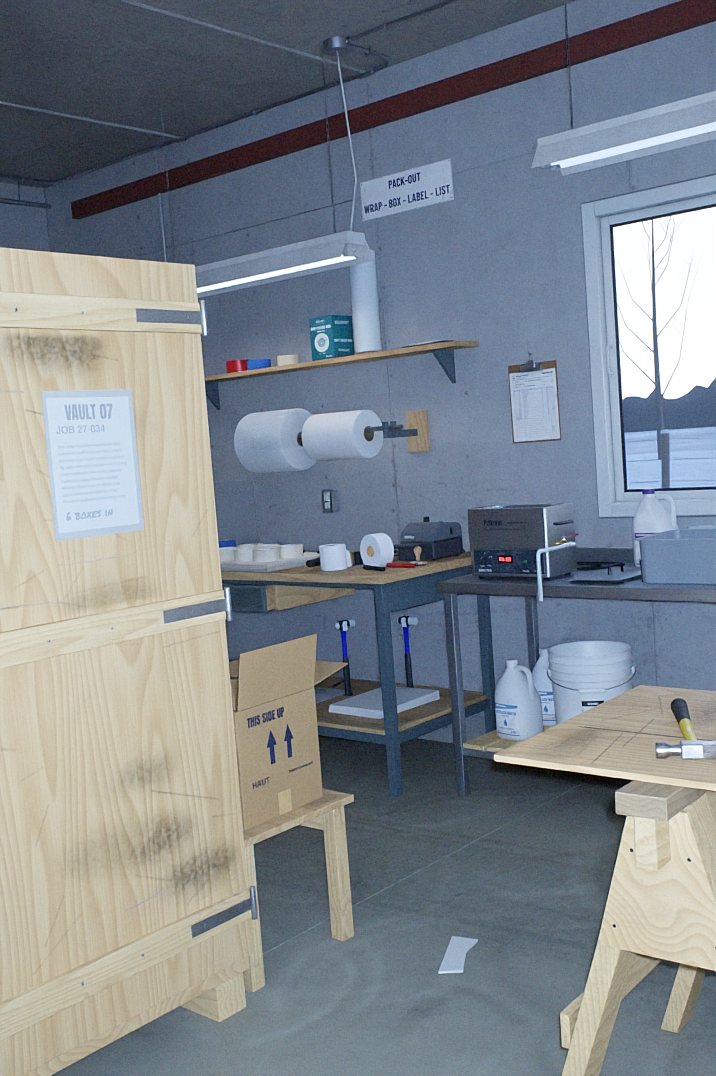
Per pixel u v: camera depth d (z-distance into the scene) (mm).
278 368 5337
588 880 3454
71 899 2418
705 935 1870
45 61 4551
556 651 4223
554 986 2812
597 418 4450
